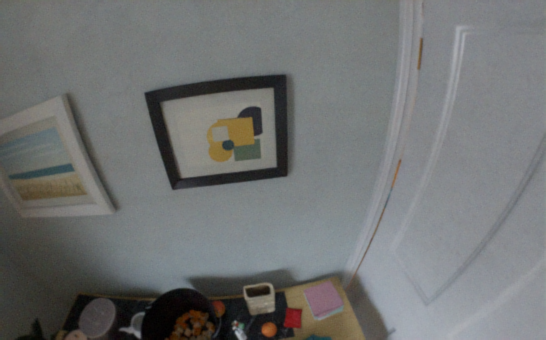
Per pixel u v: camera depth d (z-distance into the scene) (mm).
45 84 345
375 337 724
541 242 157
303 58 426
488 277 259
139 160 496
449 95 375
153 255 693
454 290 351
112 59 362
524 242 191
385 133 554
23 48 282
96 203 507
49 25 279
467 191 355
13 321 513
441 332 356
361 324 881
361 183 639
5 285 552
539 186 171
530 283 166
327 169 589
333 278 884
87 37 322
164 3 326
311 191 623
